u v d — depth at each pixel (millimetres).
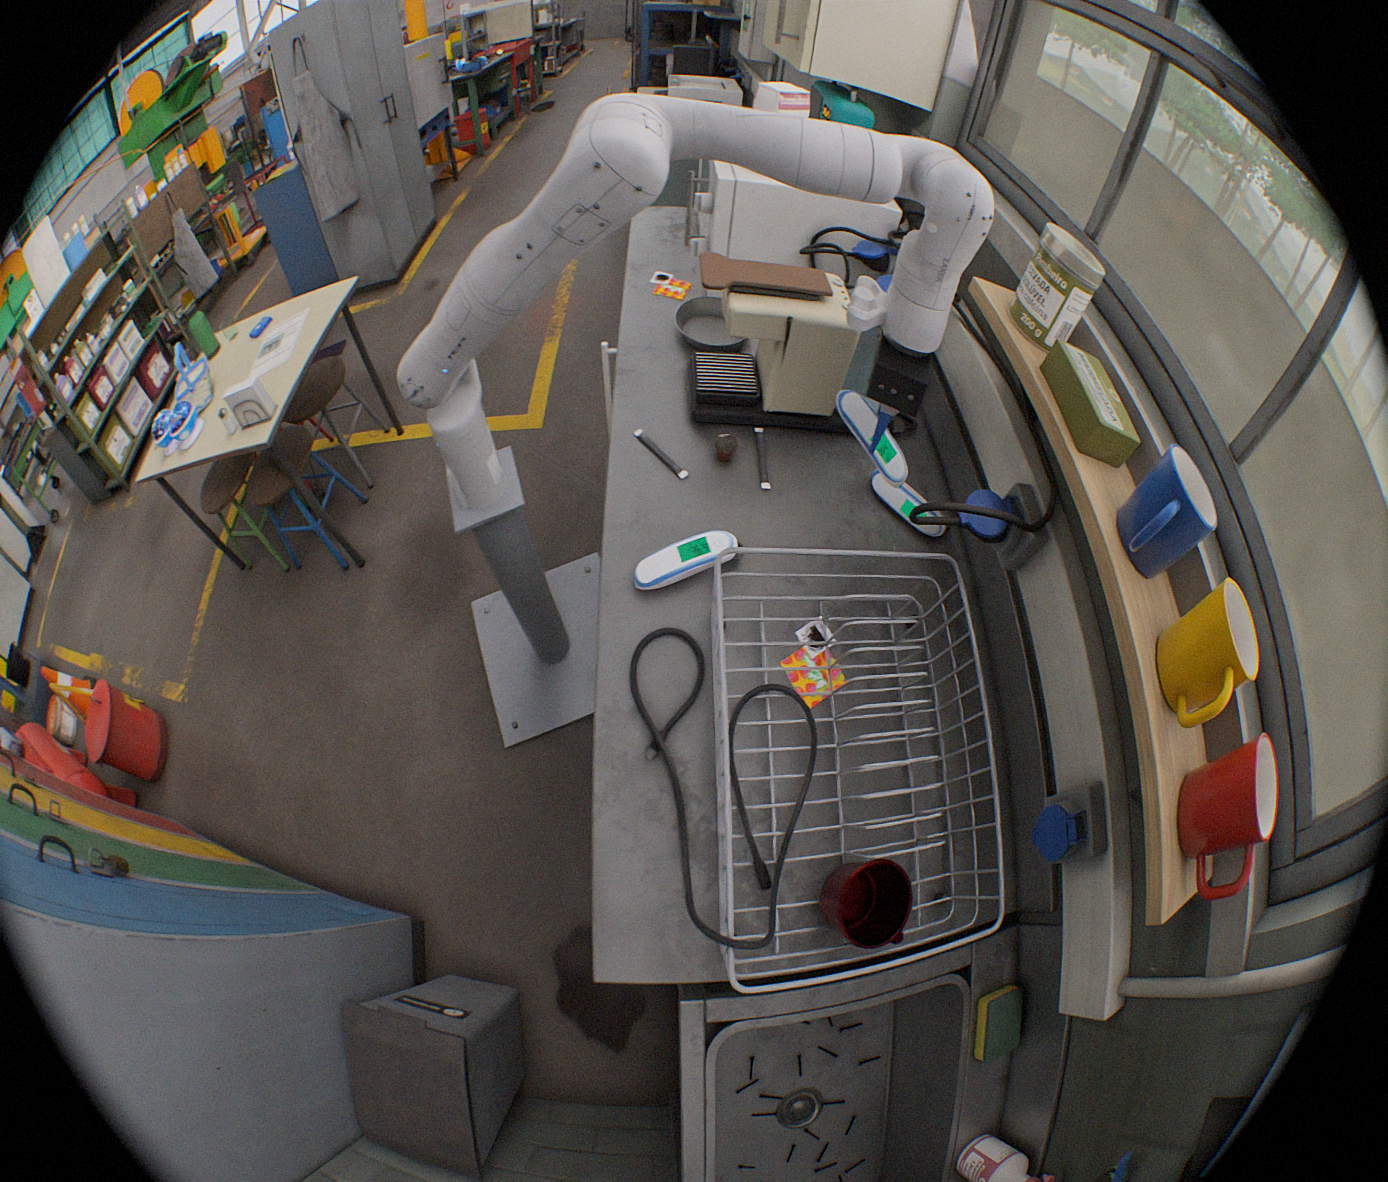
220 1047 281
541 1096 980
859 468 765
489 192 2975
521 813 1355
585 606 1615
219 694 1382
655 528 700
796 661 630
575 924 1232
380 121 1660
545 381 2040
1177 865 196
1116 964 266
